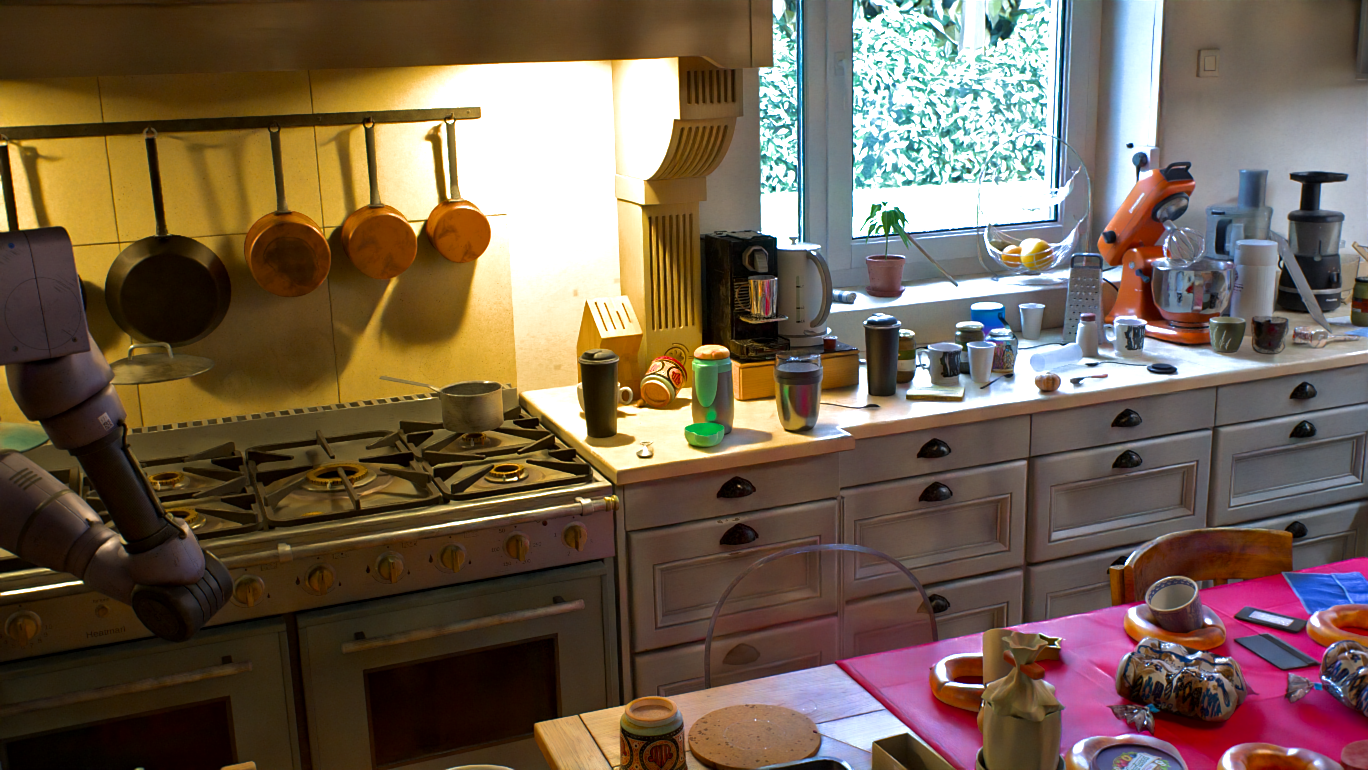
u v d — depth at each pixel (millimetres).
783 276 3323
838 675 2137
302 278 2996
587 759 1906
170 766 2779
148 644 2429
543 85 3227
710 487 2845
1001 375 3389
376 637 2524
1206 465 3422
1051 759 1515
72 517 2136
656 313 3280
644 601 2832
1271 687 2056
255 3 2391
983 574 3253
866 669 2150
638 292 3289
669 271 3270
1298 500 3574
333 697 2573
